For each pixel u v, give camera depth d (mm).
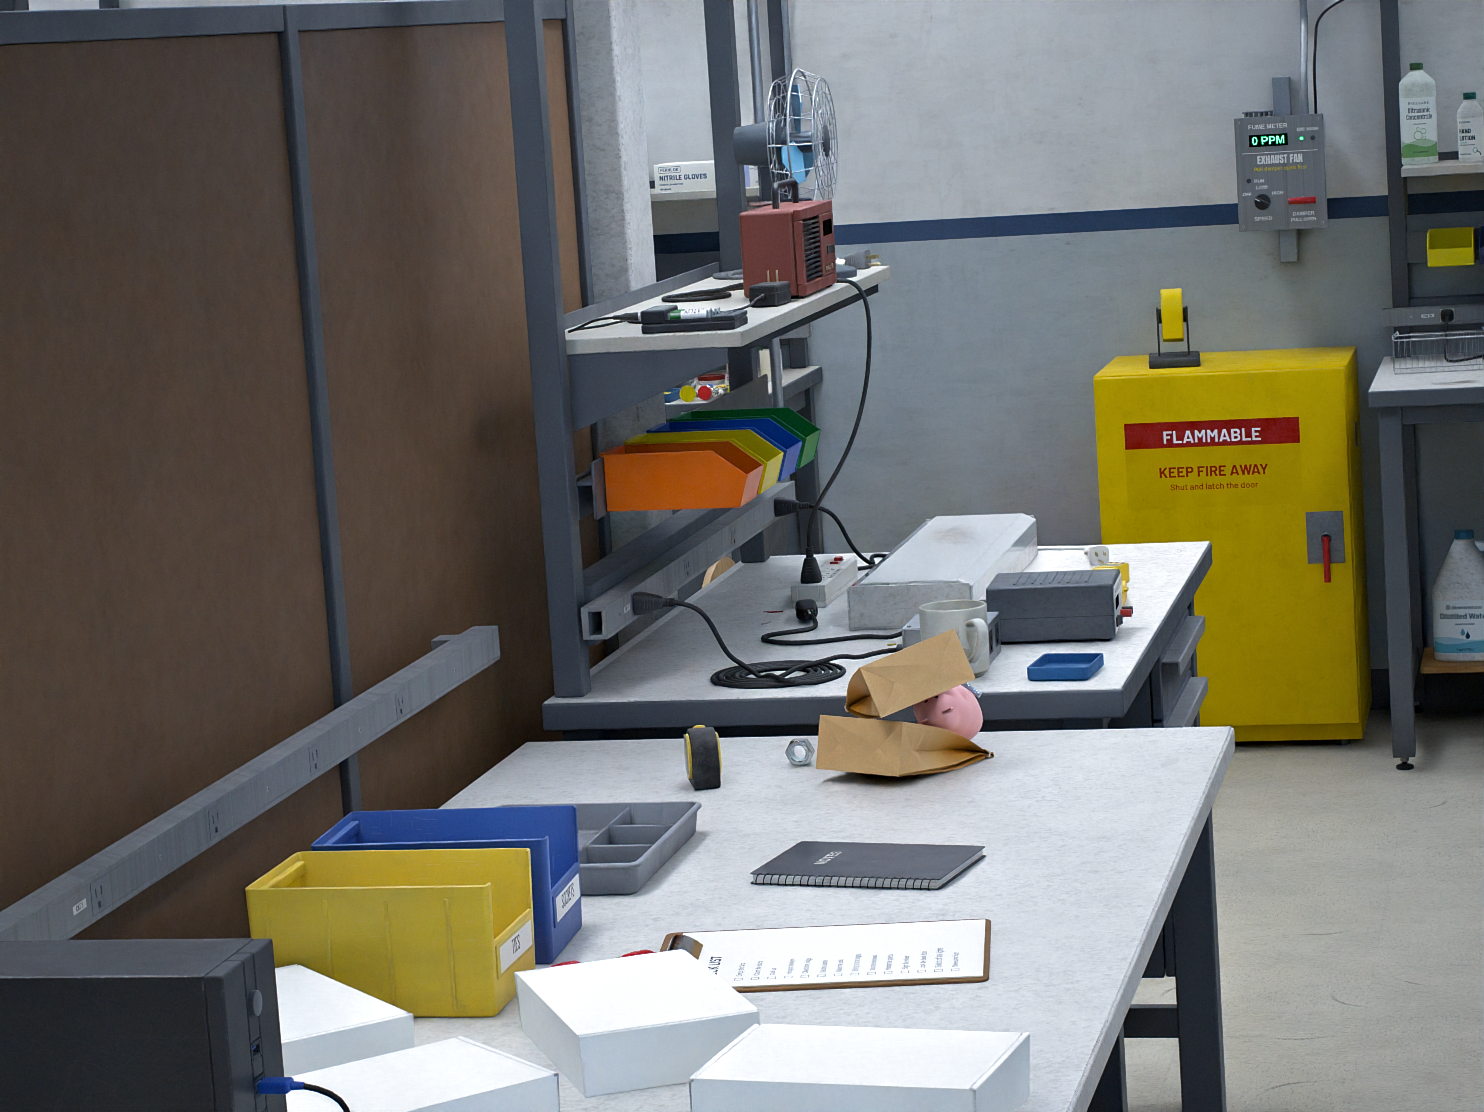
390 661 4362
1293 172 8555
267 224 3999
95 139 3537
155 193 3683
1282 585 8389
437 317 4590
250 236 3946
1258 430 8346
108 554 3534
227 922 3810
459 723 4623
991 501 9006
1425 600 8811
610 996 3182
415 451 4484
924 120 8899
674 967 3266
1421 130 8498
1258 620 8413
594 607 4664
